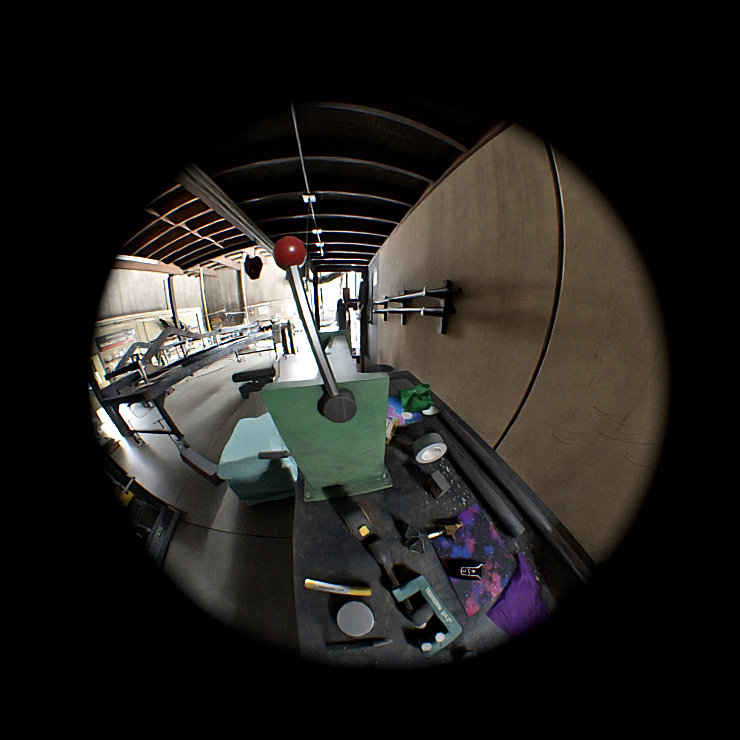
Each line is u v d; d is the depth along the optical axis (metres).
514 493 0.248
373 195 0.765
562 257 0.212
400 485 0.348
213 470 0.738
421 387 0.746
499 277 0.514
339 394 0.185
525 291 0.413
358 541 0.212
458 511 0.263
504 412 0.618
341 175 0.583
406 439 0.508
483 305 0.661
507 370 0.590
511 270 0.440
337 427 0.236
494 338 0.640
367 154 0.347
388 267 1.907
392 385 0.887
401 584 0.124
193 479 0.645
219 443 1.151
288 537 0.599
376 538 0.220
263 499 0.758
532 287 0.376
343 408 0.189
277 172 0.373
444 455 0.435
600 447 0.162
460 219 0.575
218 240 1.425
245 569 0.286
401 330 1.809
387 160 0.396
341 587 0.114
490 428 0.708
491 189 0.295
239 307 7.949
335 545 0.198
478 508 0.257
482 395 0.765
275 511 0.741
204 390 2.178
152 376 0.815
